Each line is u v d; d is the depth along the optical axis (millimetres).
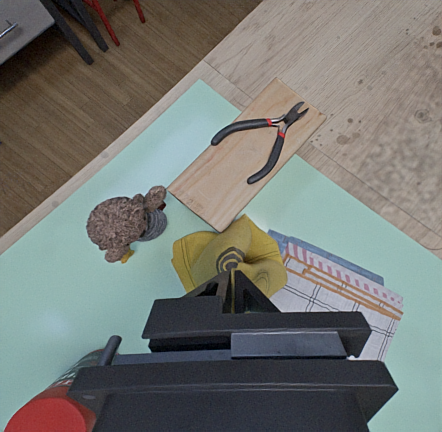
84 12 1117
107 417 71
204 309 94
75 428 215
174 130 360
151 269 328
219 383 72
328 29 395
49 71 1293
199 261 244
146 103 1287
